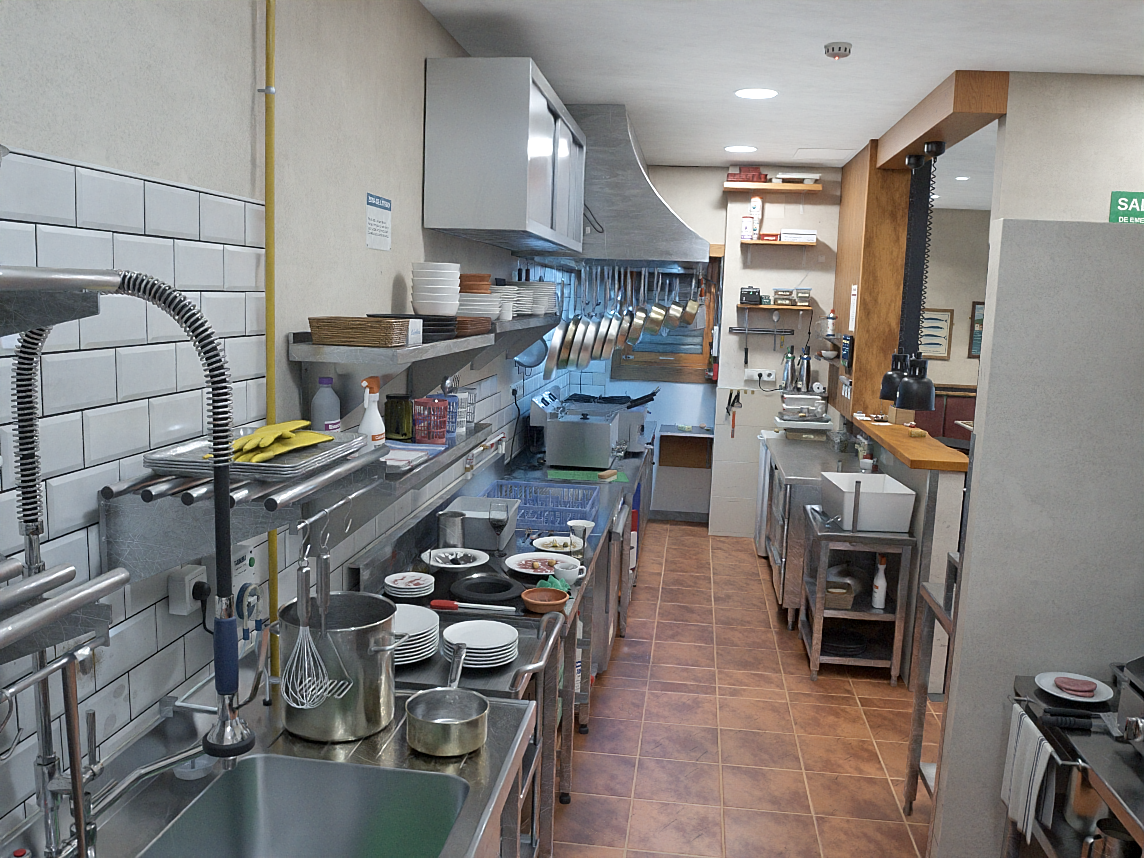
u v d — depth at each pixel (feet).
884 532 14.964
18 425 4.396
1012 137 13.069
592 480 16.361
